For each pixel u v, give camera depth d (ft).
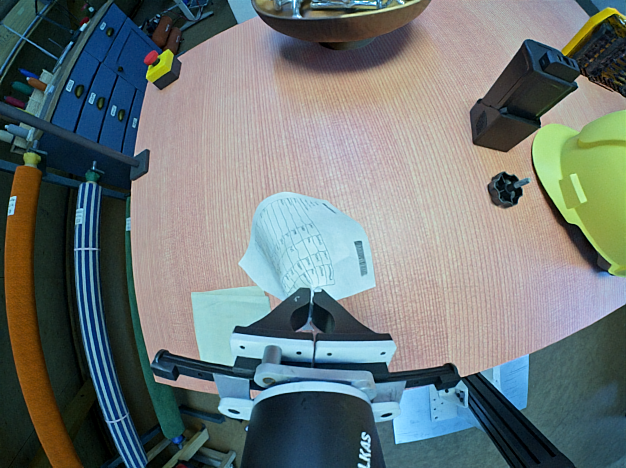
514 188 0.625
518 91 0.439
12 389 1.529
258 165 0.982
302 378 0.242
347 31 0.627
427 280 0.779
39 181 1.392
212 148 1.060
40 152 1.382
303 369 0.254
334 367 0.304
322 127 0.930
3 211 2.122
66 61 1.735
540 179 0.656
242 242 0.963
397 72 0.875
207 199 1.031
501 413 0.787
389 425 2.765
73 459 0.929
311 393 0.206
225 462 2.939
